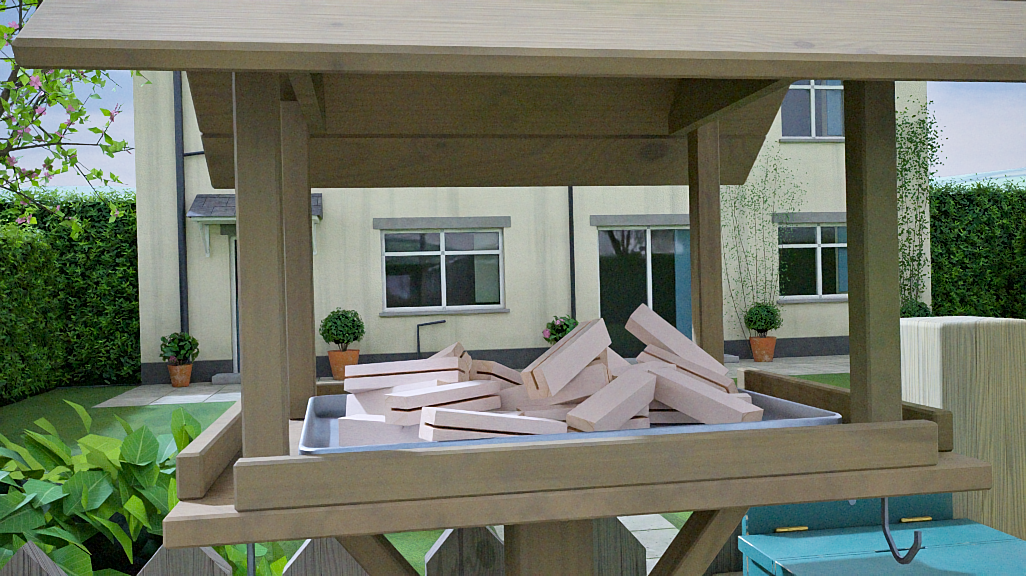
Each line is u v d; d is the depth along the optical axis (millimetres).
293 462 392
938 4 440
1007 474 833
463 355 588
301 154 655
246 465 389
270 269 419
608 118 729
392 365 572
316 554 776
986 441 829
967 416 826
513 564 554
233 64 337
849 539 751
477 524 406
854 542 742
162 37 332
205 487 420
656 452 420
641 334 664
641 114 729
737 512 581
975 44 398
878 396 472
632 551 825
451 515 404
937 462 445
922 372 849
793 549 728
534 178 776
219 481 453
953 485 447
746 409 512
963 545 727
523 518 409
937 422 478
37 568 738
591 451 415
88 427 1673
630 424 546
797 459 432
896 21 414
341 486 395
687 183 806
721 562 839
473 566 799
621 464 417
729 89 610
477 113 707
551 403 553
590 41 363
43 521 1280
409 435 496
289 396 654
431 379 561
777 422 488
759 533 777
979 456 828
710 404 526
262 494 390
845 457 436
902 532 767
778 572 694
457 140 728
